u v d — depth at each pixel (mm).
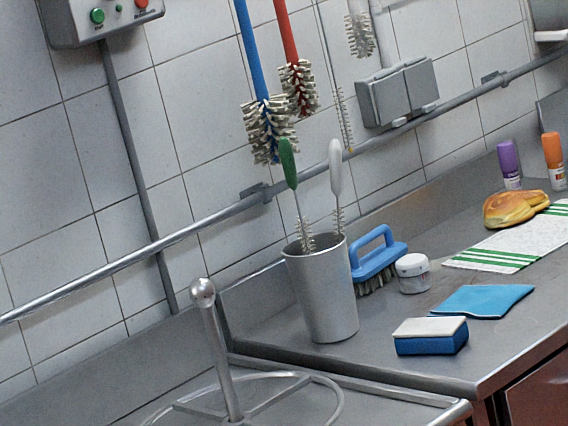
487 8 3209
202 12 2697
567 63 3402
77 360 2560
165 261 2651
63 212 2525
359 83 2942
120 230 2605
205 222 2667
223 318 2755
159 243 2603
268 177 2824
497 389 2344
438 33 3111
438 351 2448
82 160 2544
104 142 2572
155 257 2659
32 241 2487
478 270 2782
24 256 2479
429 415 2321
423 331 2458
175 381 2678
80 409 2546
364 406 2411
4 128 2439
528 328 2468
